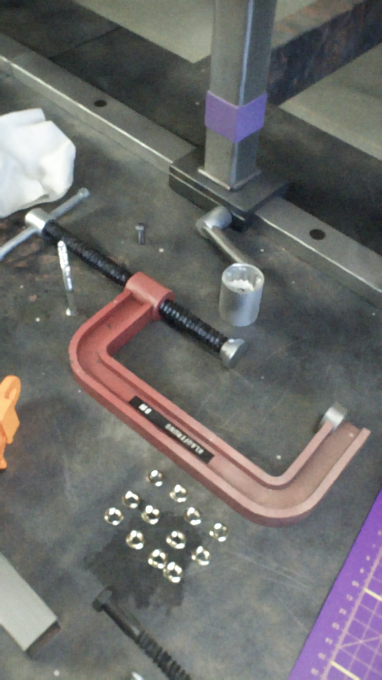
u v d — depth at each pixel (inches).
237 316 20.11
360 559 15.78
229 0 18.25
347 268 21.37
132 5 118.56
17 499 16.50
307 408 18.66
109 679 13.98
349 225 23.88
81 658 14.22
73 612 14.82
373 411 18.70
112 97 28.67
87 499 16.58
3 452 17.33
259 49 19.40
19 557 15.56
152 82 29.62
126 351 19.68
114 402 17.65
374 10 38.31
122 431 17.90
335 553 15.98
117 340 19.22
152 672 14.11
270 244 23.03
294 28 34.07
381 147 93.19
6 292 20.99
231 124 21.08
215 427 18.12
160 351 19.74
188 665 14.23
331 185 25.36
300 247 22.27
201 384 19.03
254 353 19.86
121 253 22.39
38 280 21.40
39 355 19.44
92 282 21.45
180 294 21.29
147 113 27.99
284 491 16.41
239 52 19.11
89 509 16.42
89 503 16.52
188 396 18.74
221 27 19.03
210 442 17.03
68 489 16.74
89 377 18.14
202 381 19.10
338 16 35.59
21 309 20.56
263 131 27.52
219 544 15.99
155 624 14.74
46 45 31.34
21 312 20.48
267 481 16.32
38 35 31.94
